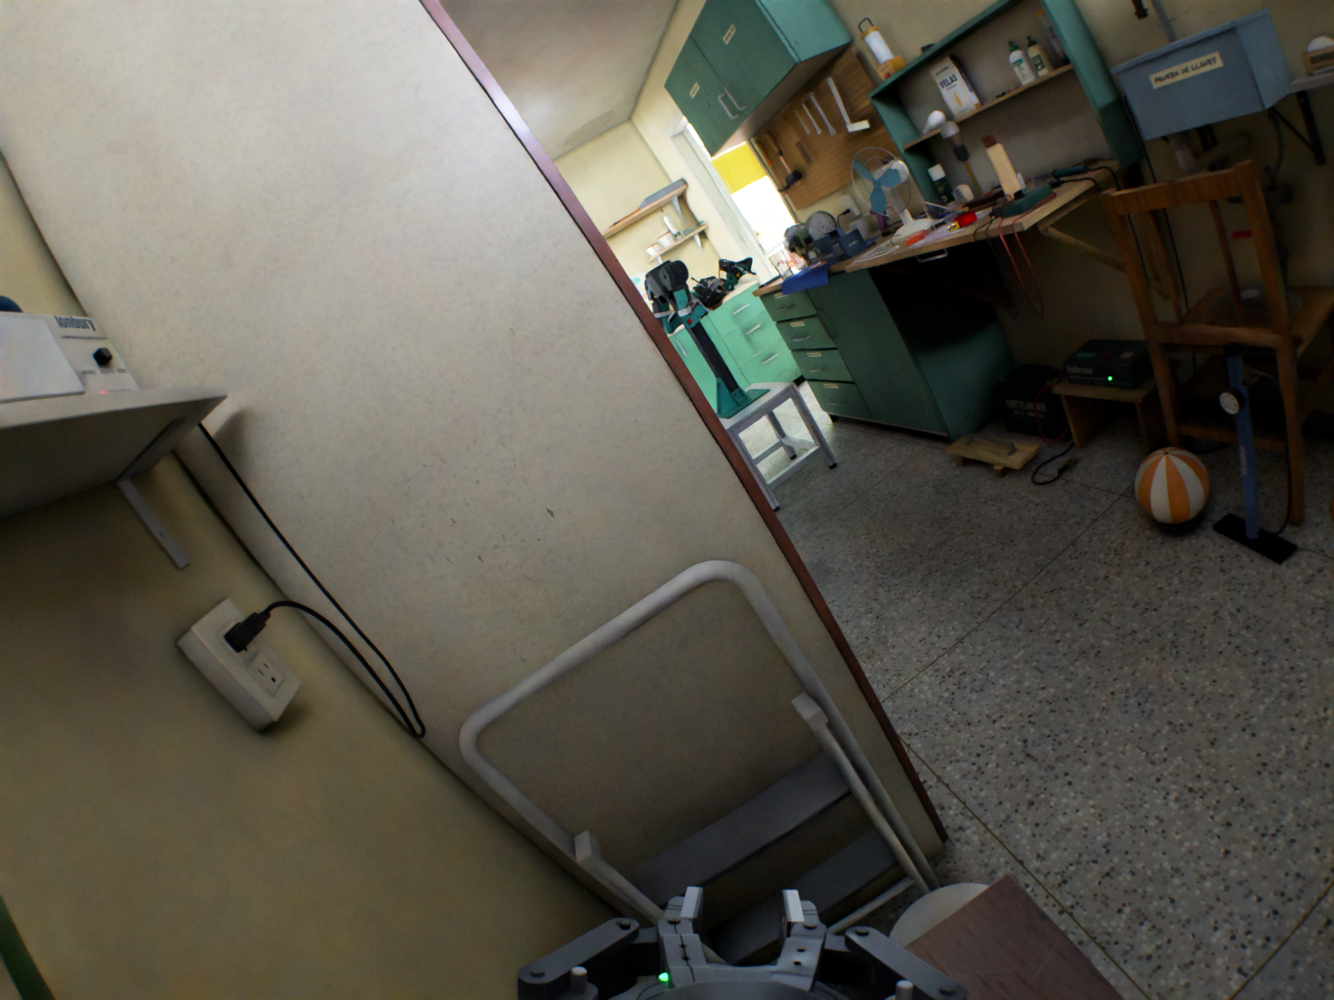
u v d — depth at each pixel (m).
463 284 0.569
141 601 0.402
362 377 0.573
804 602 0.743
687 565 0.698
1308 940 0.418
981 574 1.541
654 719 0.746
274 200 0.503
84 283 0.470
